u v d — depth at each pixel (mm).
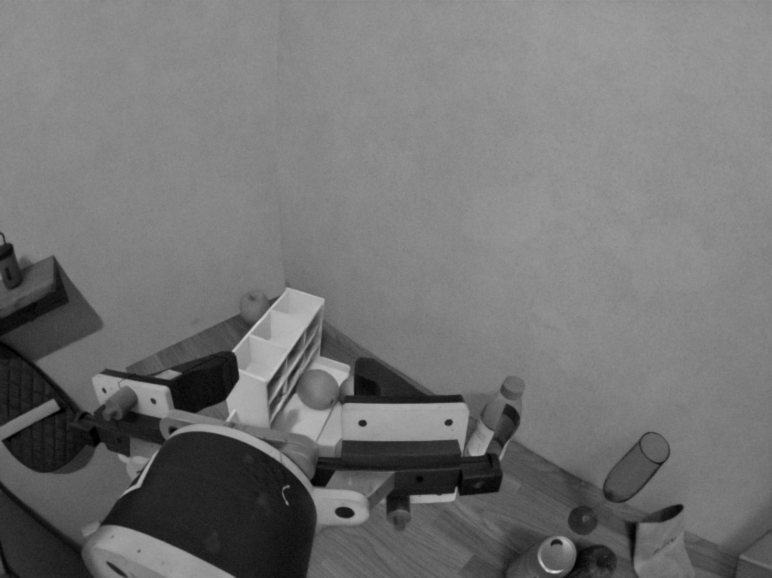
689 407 345
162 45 476
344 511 95
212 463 76
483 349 579
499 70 393
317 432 536
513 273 494
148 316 686
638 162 321
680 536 335
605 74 305
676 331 343
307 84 637
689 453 350
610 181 354
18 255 405
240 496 71
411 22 442
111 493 697
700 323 315
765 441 243
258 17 587
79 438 106
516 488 506
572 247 419
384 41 486
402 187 577
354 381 174
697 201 282
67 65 351
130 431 112
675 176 293
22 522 382
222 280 811
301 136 705
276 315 546
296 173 759
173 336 754
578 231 406
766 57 140
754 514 242
